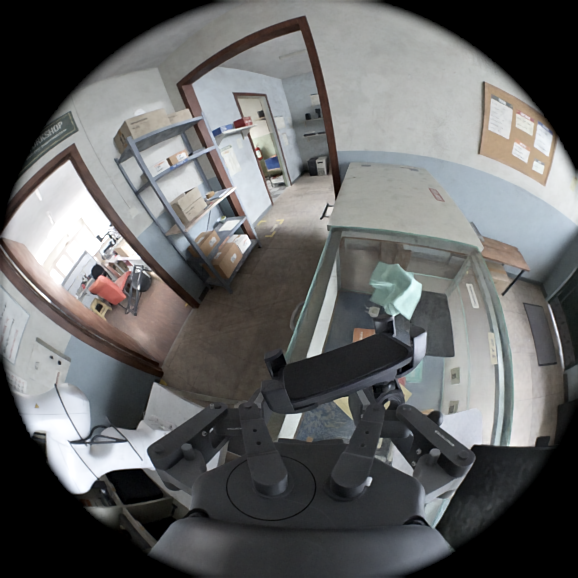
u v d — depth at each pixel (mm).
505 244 875
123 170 714
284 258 1989
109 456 110
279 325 1484
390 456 365
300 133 3133
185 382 1305
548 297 650
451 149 660
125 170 739
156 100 604
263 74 1517
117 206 797
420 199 609
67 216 1687
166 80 503
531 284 901
